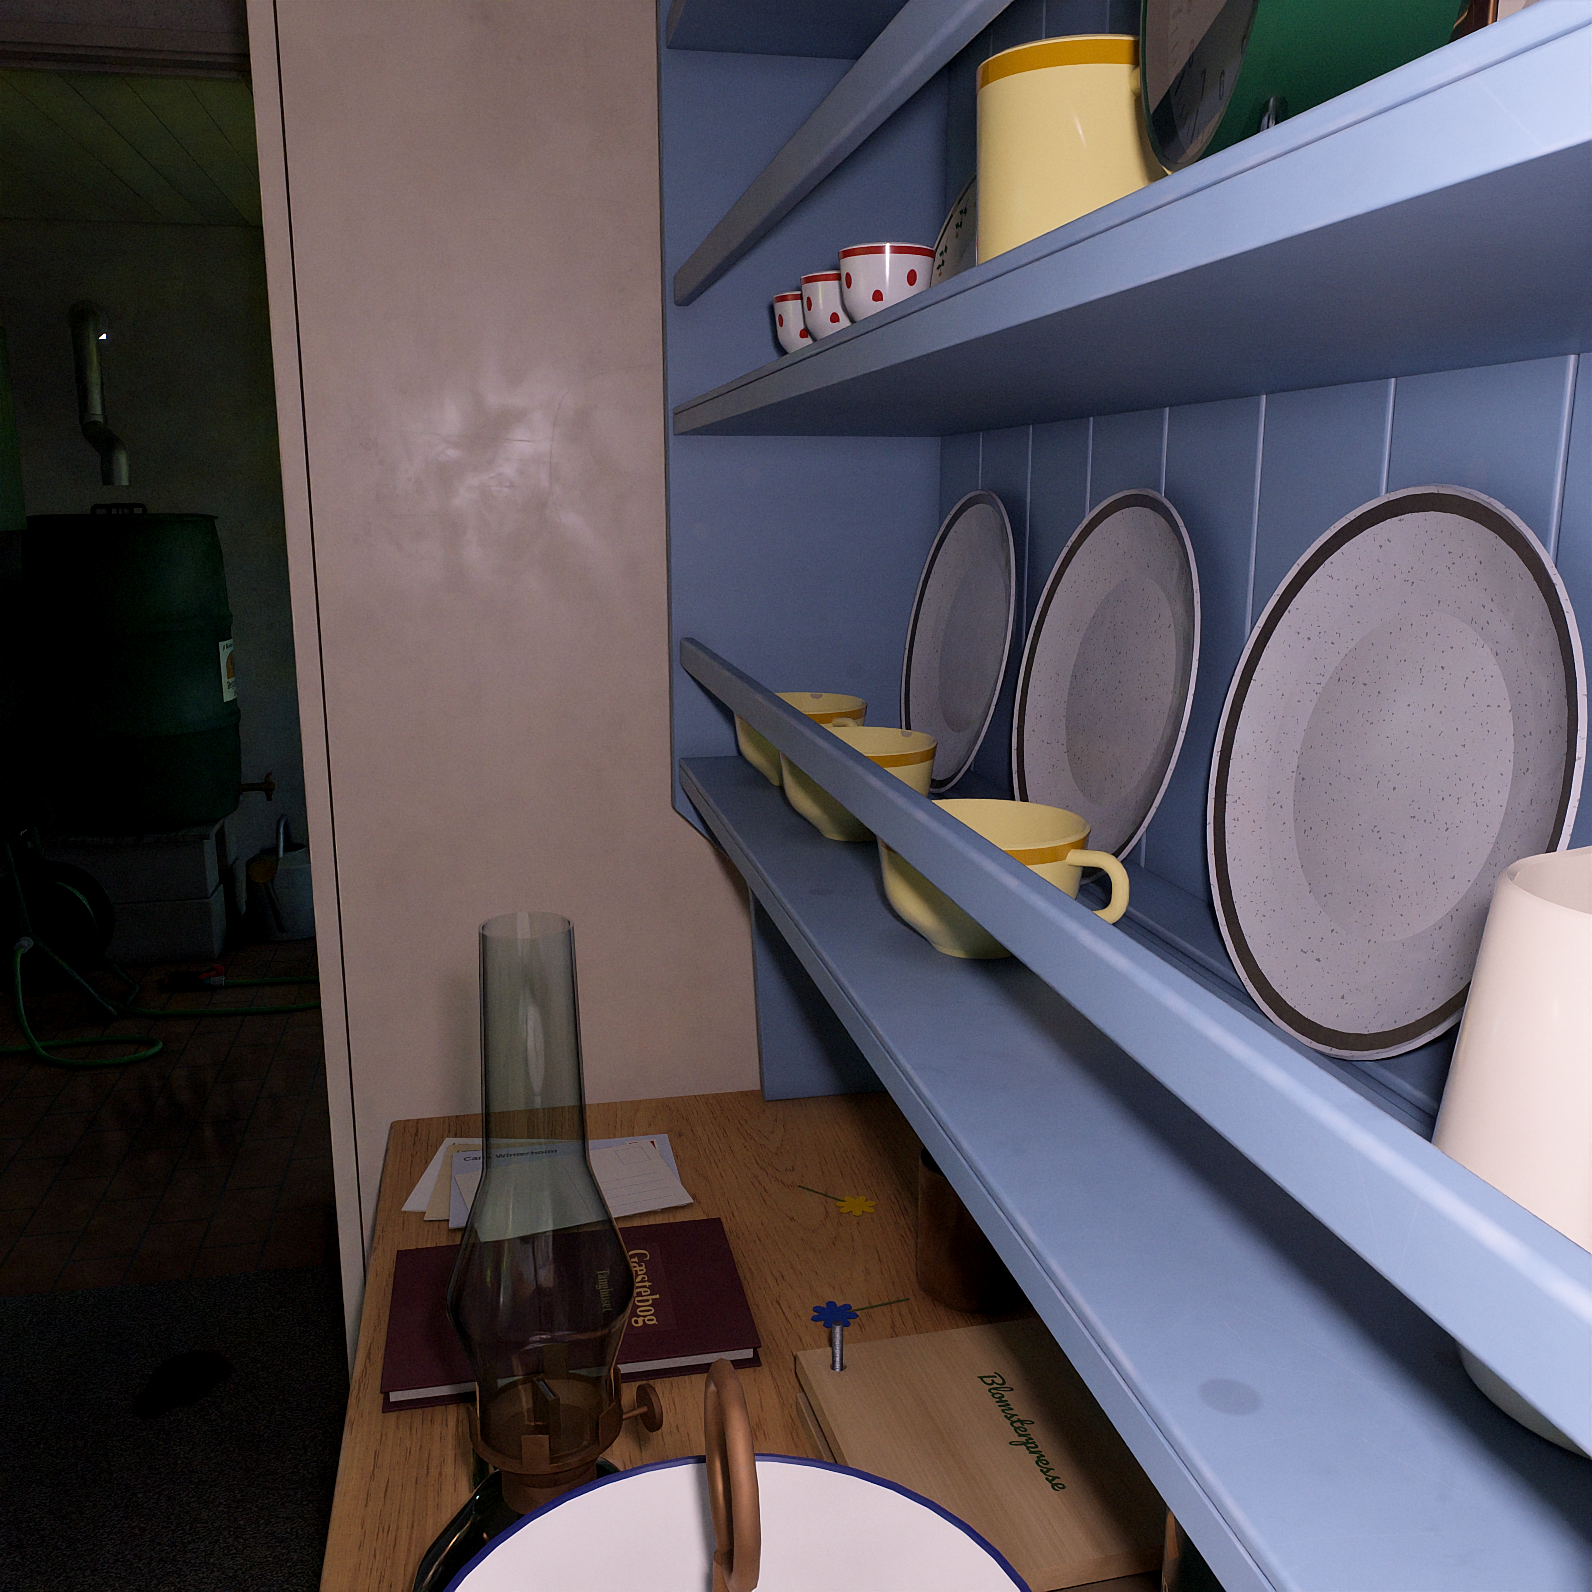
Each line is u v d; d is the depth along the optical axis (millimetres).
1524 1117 290
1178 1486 306
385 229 1032
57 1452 2087
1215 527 680
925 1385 739
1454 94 201
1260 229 252
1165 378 542
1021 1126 455
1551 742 443
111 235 4435
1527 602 460
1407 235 243
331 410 1050
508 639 1109
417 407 1061
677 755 1096
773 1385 798
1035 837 660
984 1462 679
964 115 999
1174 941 650
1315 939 554
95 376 4426
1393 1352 335
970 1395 731
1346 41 319
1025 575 926
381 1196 1016
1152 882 741
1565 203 217
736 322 1038
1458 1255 215
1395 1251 230
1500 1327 206
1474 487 501
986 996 573
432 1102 1175
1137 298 321
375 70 1009
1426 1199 222
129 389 4535
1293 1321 347
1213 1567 292
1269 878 587
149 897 4232
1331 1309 352
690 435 1047
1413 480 534
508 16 1019
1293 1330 344
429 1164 1060
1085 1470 674
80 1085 3389
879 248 692
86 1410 2183
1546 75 184
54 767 4173
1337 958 539
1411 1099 484
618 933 1176
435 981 1154
